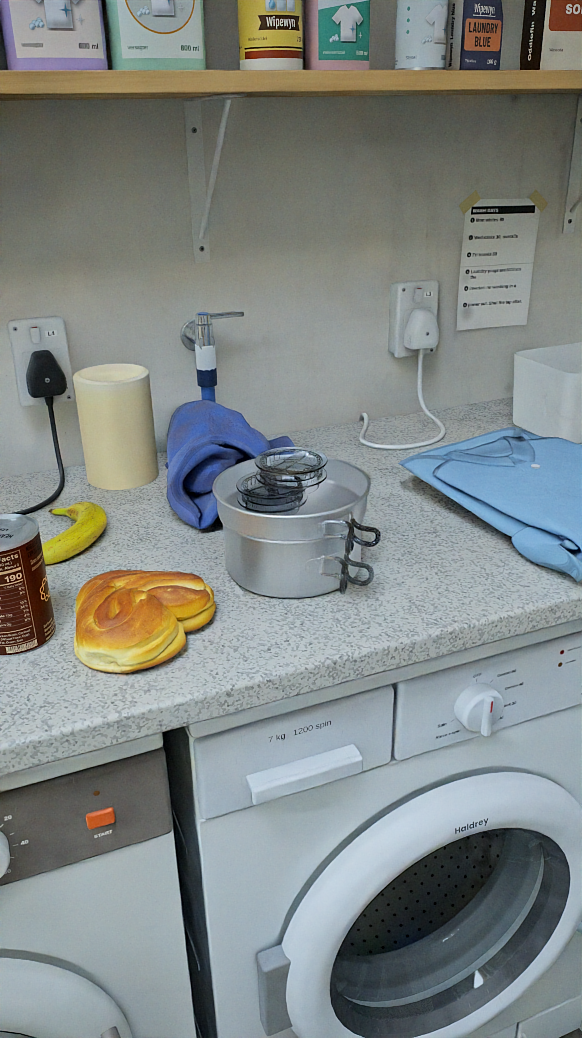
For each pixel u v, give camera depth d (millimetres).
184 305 1232
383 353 1393
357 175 1253
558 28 1132
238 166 1181
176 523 1029
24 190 1090
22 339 1131
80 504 1024
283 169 1207
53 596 875
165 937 879
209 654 775
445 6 1030
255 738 805
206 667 756
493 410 1398
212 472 1038
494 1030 1225
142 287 1199
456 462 1068
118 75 875
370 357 1387
